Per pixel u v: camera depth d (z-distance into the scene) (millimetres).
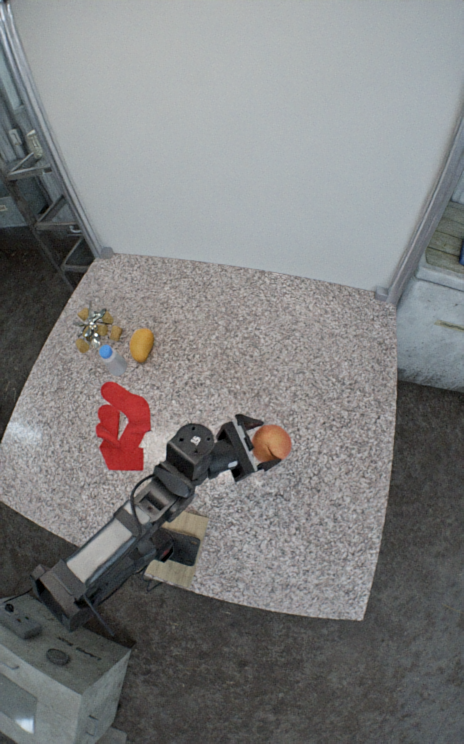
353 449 791
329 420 834
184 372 922
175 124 664
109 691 697
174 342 973
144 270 1131
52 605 311
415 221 745
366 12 322
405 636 985
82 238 1601
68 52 465
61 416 865
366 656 960
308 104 554
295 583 634
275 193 806
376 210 760
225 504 741
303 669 959
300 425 832
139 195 906
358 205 765
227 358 939
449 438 1470
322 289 1051
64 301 2044
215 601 1164
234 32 426
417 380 1568
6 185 1003
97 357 959
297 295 1041
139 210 965
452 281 922
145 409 868
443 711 658
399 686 828
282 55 460
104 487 764
